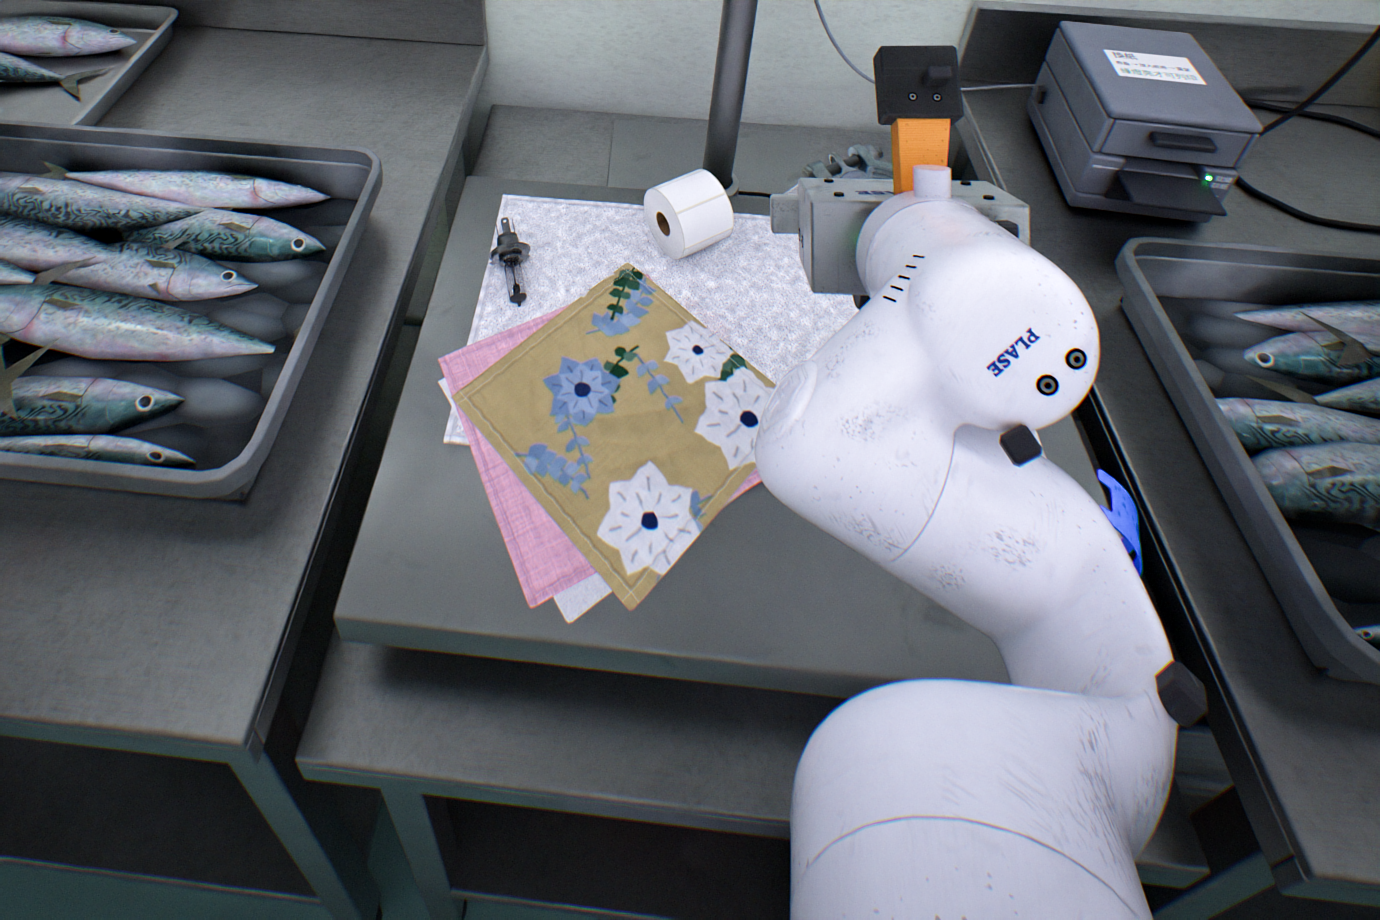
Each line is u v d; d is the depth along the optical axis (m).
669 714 0.632
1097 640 0.290
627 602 0.602
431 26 1.171
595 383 0.740
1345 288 0.808
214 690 0.554
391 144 1.005
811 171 0.641
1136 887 0.190
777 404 0.362
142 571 0.613
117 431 0.684
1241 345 0.778
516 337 0.779
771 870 0.946
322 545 0.652
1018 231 0.443
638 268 0.852
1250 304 0.818
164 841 0.956
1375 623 0.589
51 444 0.657
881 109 0.465
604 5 1.154
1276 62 1.082
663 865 0.947
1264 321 0.798
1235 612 0.606
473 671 0.652
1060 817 0.191
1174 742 0.250
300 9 1.174
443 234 1.446
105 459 0.653
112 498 0.656
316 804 0.770
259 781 0.681
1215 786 0.949
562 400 0.726
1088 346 0.318
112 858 0.944
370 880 0.979
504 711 0.632
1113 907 0.178
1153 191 0.867
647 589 0.609
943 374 0.326
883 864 0.185
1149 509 0.667
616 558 0.624
